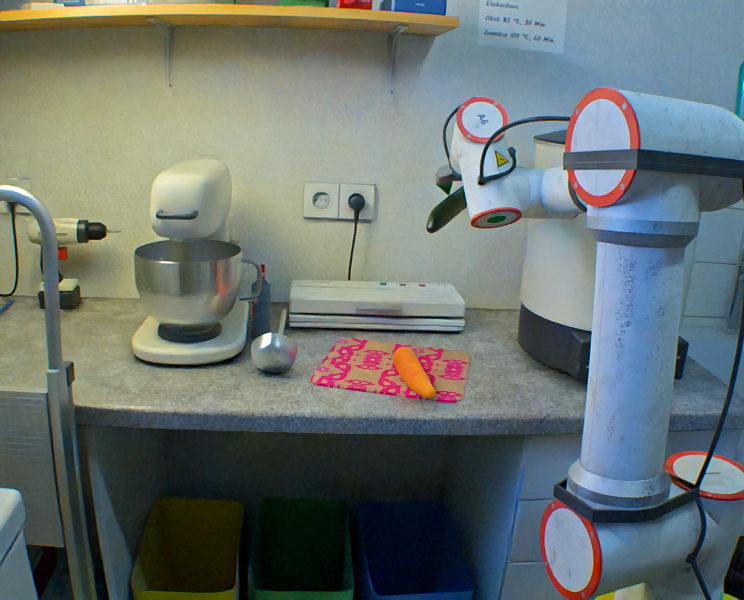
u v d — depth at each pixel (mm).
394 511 1662
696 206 633
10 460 1015
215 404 1120
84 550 1098
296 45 1491
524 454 1219
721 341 1665
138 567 1382
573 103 1581
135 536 1424
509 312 1701
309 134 1556
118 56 1460
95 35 1439
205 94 1507
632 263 645
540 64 1546
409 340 1468
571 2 1504
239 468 1806
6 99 1460
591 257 1224
